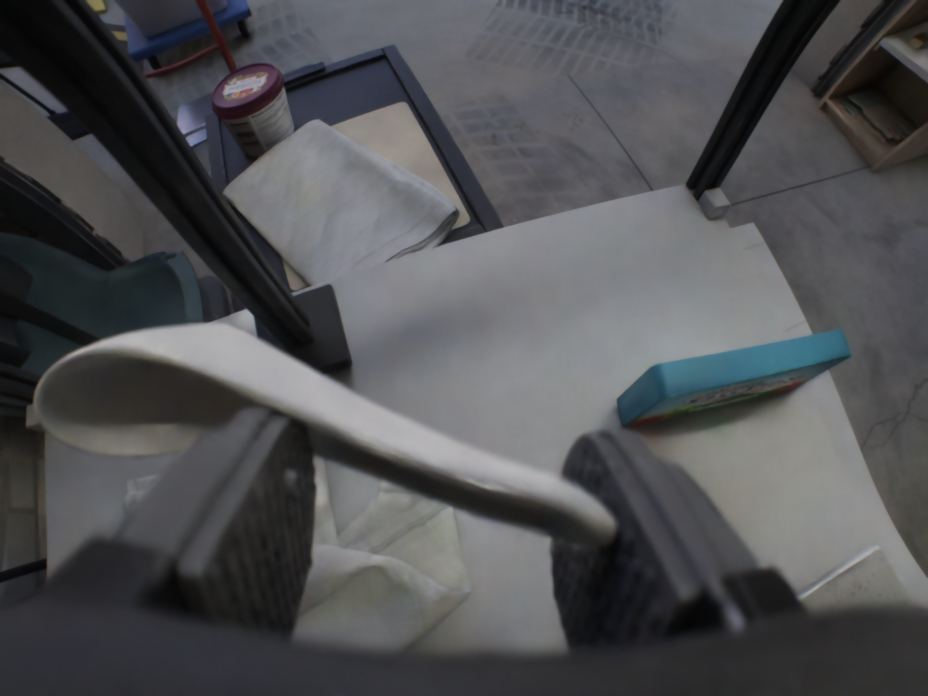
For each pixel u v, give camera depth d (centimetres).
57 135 89.6
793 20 20.5
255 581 5.8
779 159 135.1
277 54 152.4
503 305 33.9
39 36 9.8
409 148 66.8
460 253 35.3
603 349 32.8
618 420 31.2
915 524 95.4
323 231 59.9
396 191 61.5
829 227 126.3
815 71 144.1
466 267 34.9
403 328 33.4
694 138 136.1
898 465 100.6
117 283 95.5
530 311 33.8
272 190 62.0
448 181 64.6
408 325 33.5
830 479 29.3
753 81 25.4
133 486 29.2
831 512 28.5
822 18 20.4
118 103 11.4
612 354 32.7
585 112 138.3
